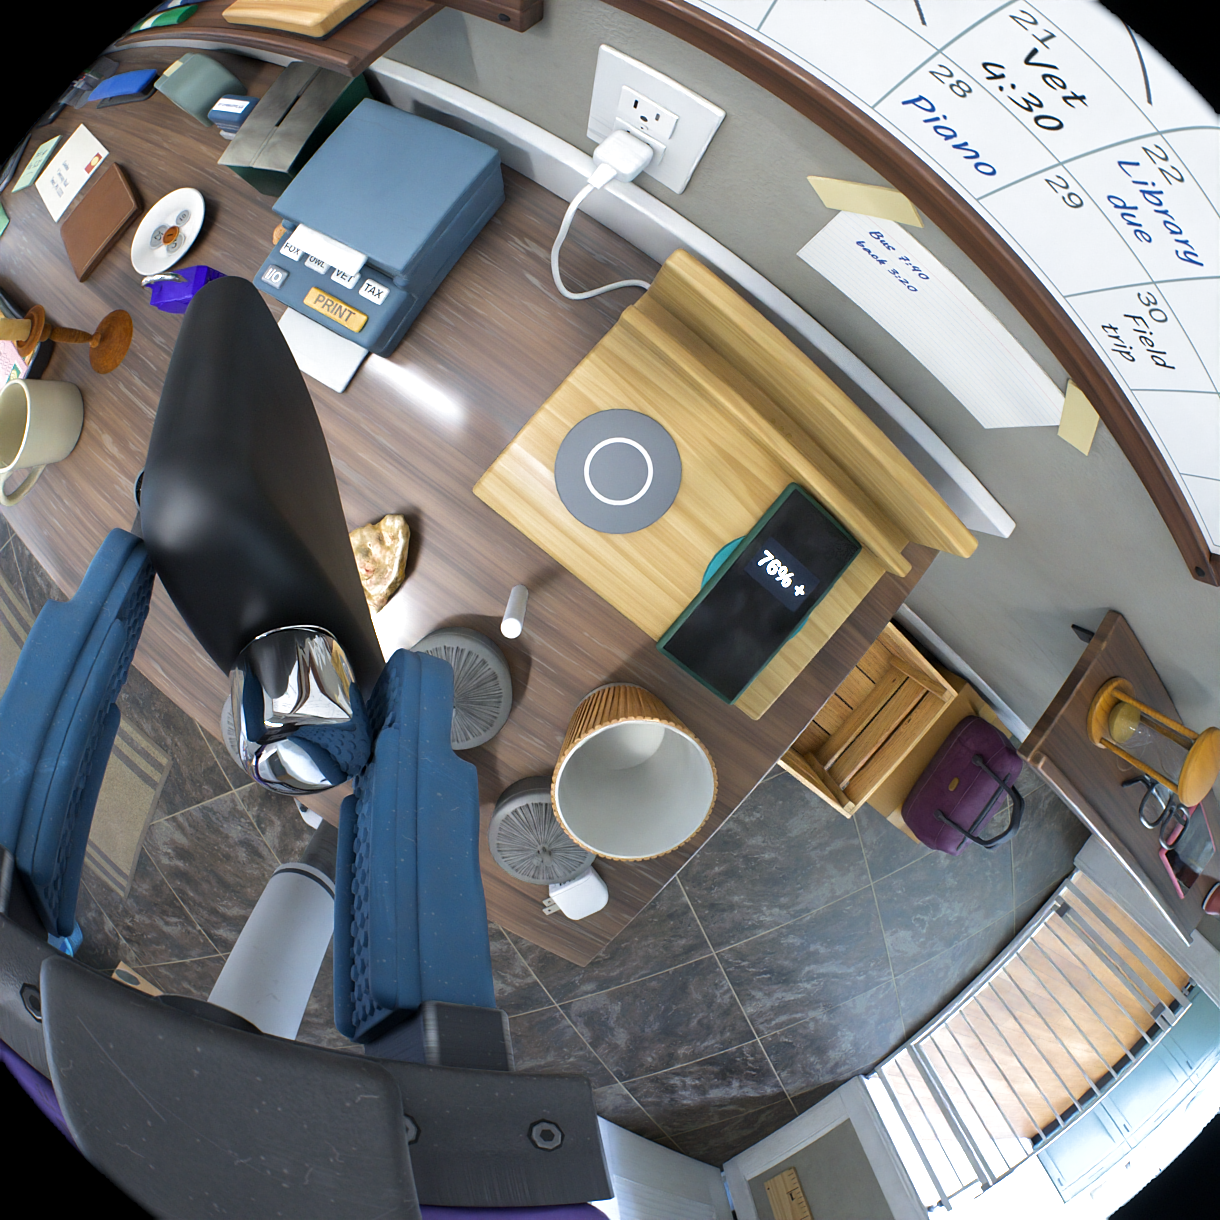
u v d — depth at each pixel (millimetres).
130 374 421
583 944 577
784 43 154
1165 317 142
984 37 93
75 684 71
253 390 118
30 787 55
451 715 119
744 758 549
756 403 469
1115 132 90
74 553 446
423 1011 73
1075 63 75
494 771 529
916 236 241
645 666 522
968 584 724
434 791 102
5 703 58
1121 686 409
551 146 360
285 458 123
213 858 1327
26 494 424
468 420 468
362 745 112
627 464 465
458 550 489
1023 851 1562
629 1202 1319
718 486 479
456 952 83
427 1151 50
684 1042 1581
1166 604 330
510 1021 1506
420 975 78
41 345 367
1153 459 210
